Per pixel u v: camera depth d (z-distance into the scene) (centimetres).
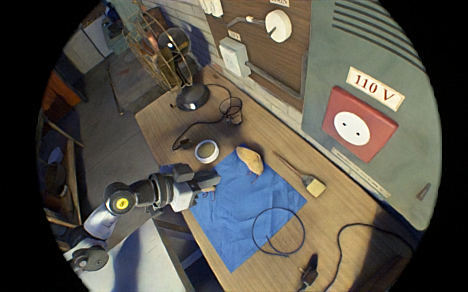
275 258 44.9
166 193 32.2
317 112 26.6
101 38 334.5
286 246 45.8
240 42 50.5
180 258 129.5
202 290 89.0
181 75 71.5
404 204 21.5
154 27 92.6
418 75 11.6
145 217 152.8
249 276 44.1
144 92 107.4
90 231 24.9
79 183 193.0
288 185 53.6
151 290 45.7
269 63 45.8
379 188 24.5
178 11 82.5
